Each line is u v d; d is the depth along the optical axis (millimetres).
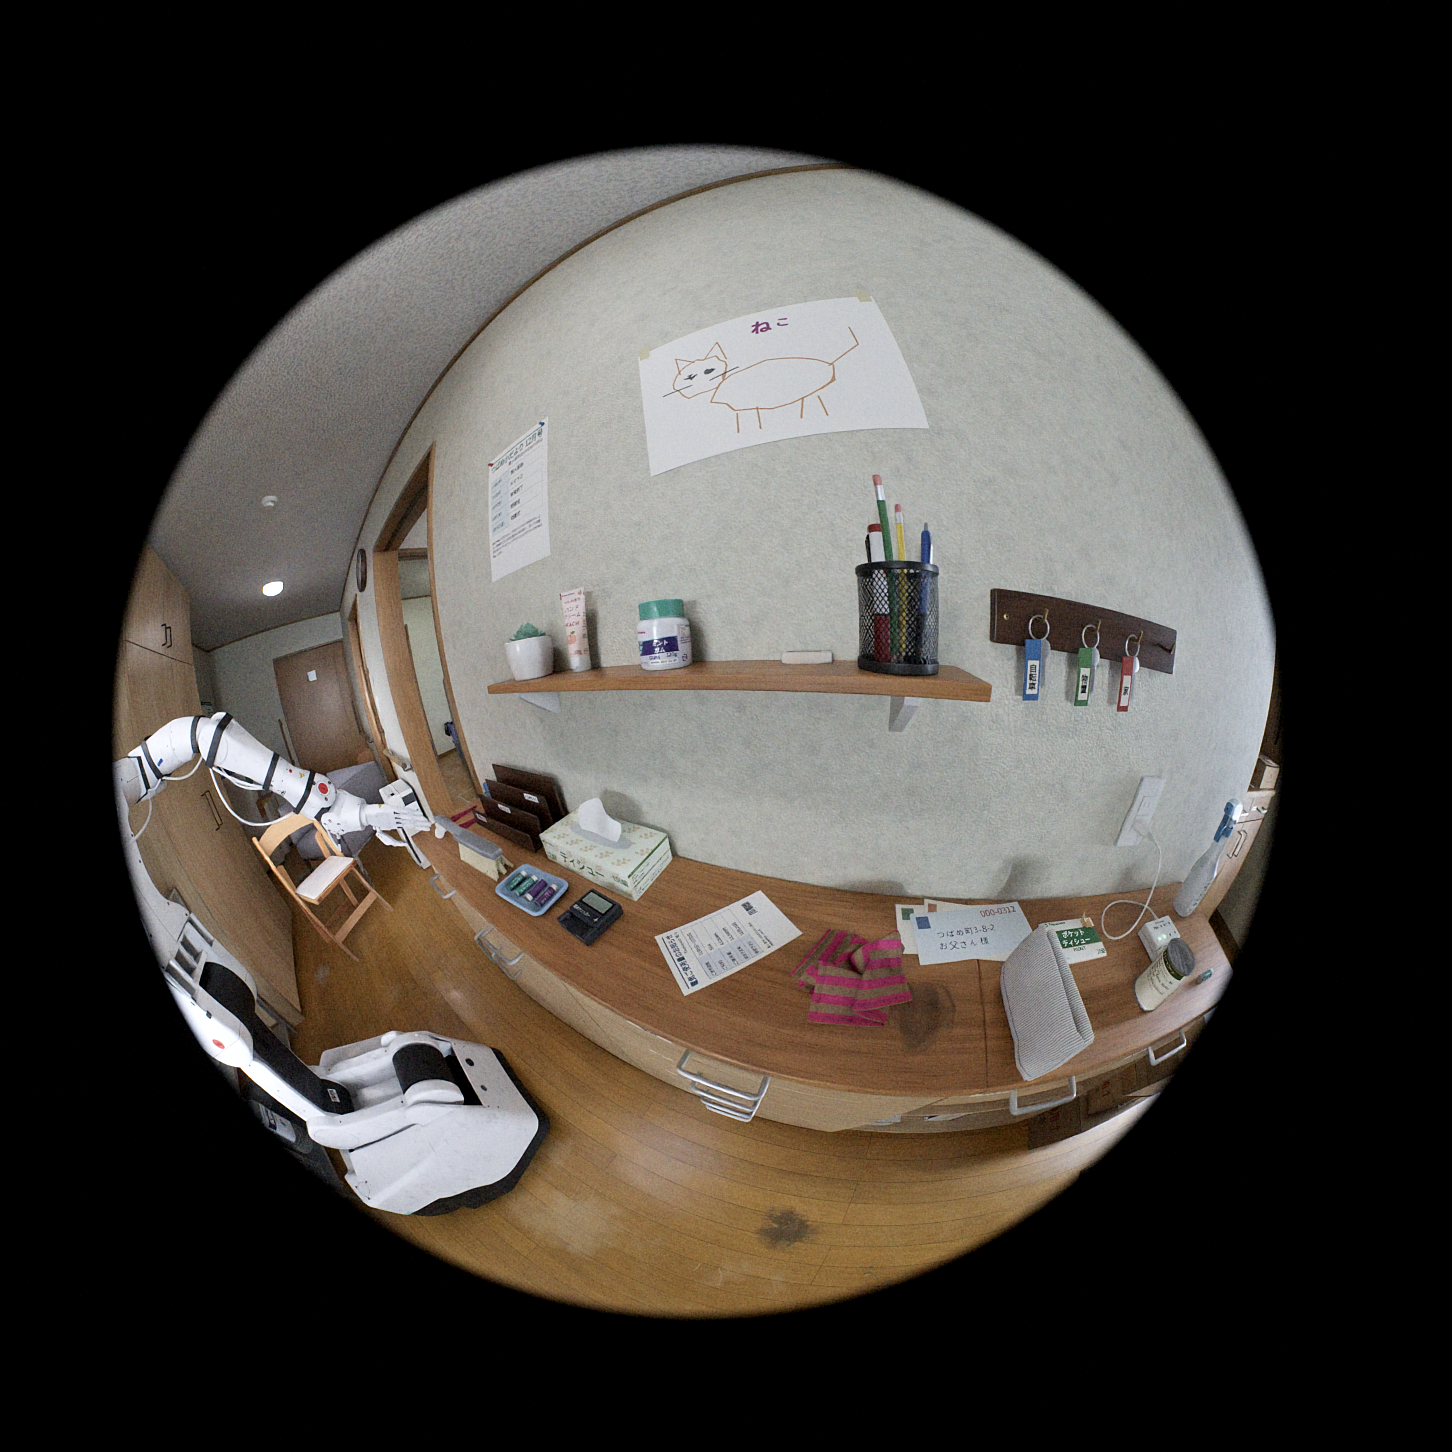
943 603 263
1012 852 292
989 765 287
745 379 243
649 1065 503
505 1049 652
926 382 159
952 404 159
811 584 322
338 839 431
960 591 249
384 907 1179
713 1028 257
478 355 346
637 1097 560
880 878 401
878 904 388
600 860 473
